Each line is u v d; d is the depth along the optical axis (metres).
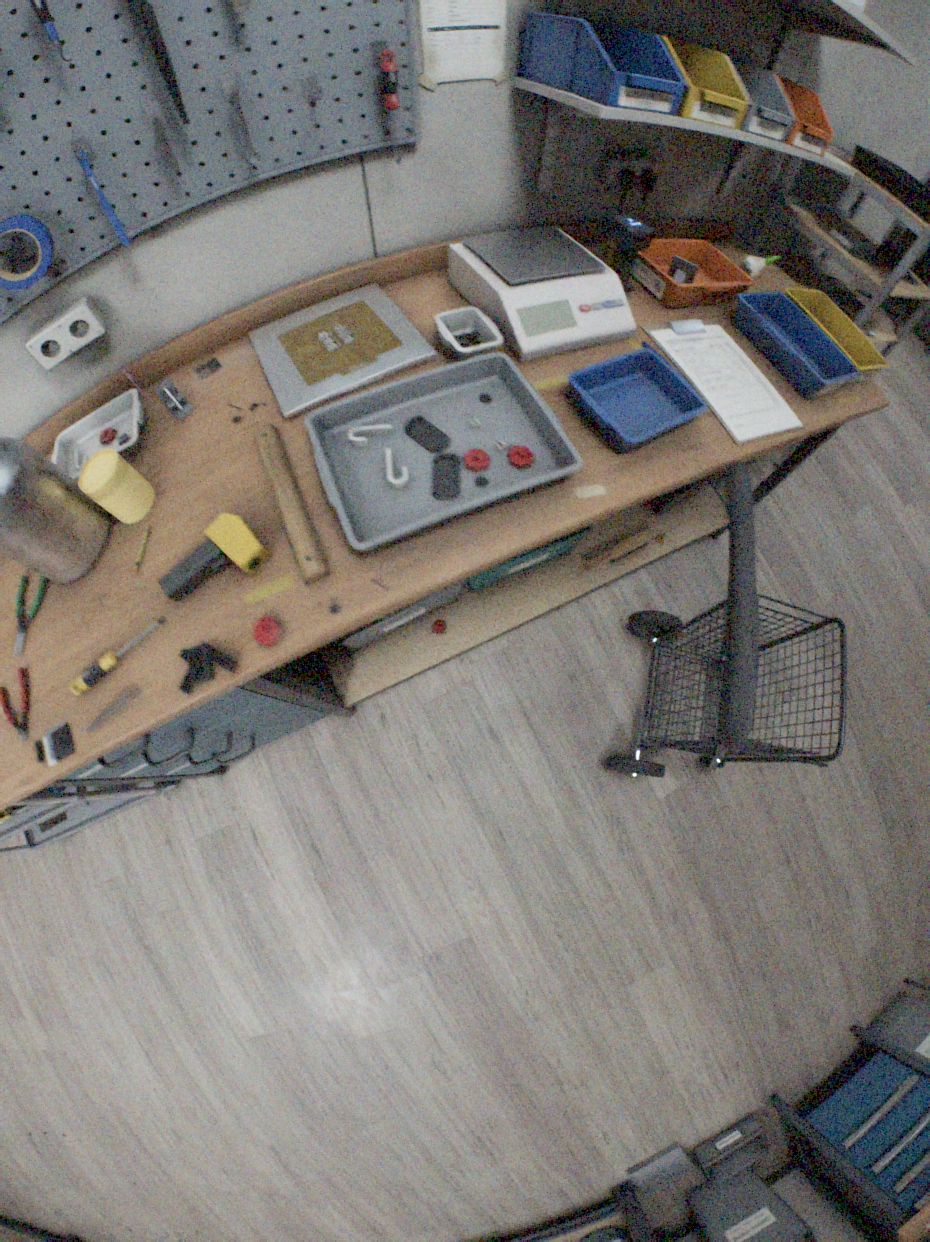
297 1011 1.155
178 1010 1.126
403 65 0.332
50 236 0.312
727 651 0.488
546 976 1.201
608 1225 0.763
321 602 0.563
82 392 0.609
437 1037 1.142
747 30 0.251
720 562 1.559
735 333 0.722
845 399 0.692
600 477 0.613
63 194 0.285
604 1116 1.033
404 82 0.355
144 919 1.214
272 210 0.504
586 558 1.372
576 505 0.600
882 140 0.445
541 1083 1.086
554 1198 0.910
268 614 0.559
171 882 1.257
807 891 1.238
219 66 0.237
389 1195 0.920
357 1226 0.851
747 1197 0.695
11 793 0.486
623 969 1.200
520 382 0.609
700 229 0.797
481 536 0.587
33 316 0.422
